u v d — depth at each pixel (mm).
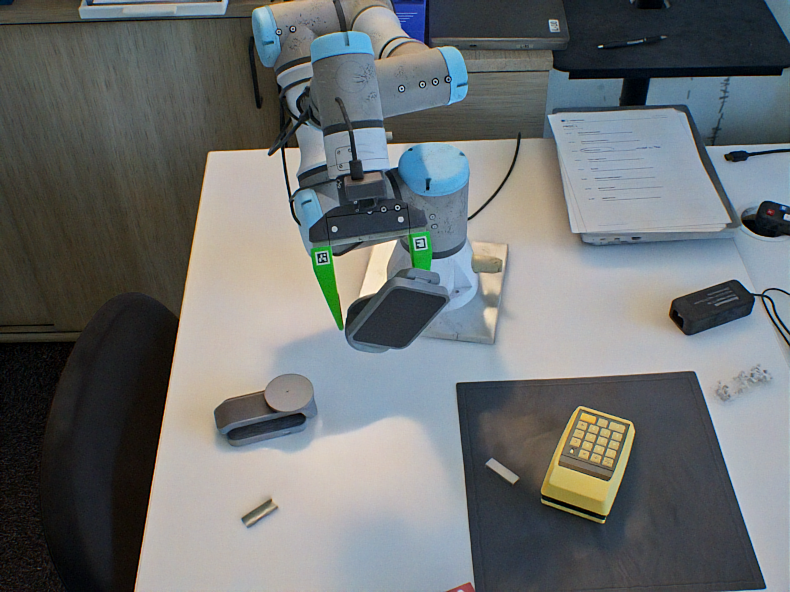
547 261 1392
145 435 1262
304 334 1298
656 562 1041
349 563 1050
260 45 1208
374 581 1033
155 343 1317
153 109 1855
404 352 1271
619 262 1387
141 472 1229
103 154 1927
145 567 1051
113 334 1234
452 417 1191
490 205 1486
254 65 1747
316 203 1167
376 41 1145
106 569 1051
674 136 1531
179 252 2111
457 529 1077
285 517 1093
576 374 1237
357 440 1169
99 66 1788
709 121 2413
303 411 1166
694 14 1899
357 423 1188
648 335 1283
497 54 1698
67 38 1747
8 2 1707
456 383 1229
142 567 1051
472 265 1299
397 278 915
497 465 1129
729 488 1106
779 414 1182
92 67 1790
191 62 1784
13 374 2271
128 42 1754
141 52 1769
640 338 1279
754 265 1402
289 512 1098
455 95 1074
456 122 1782
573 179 1456
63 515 1035
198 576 1042
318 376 1244
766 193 1521
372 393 1222
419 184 1181
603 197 1423
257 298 1350
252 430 1169
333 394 1222
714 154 1598
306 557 1056
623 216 1391
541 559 1047
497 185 1521
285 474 1136
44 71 1794
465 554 1054
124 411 1231
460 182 1191
